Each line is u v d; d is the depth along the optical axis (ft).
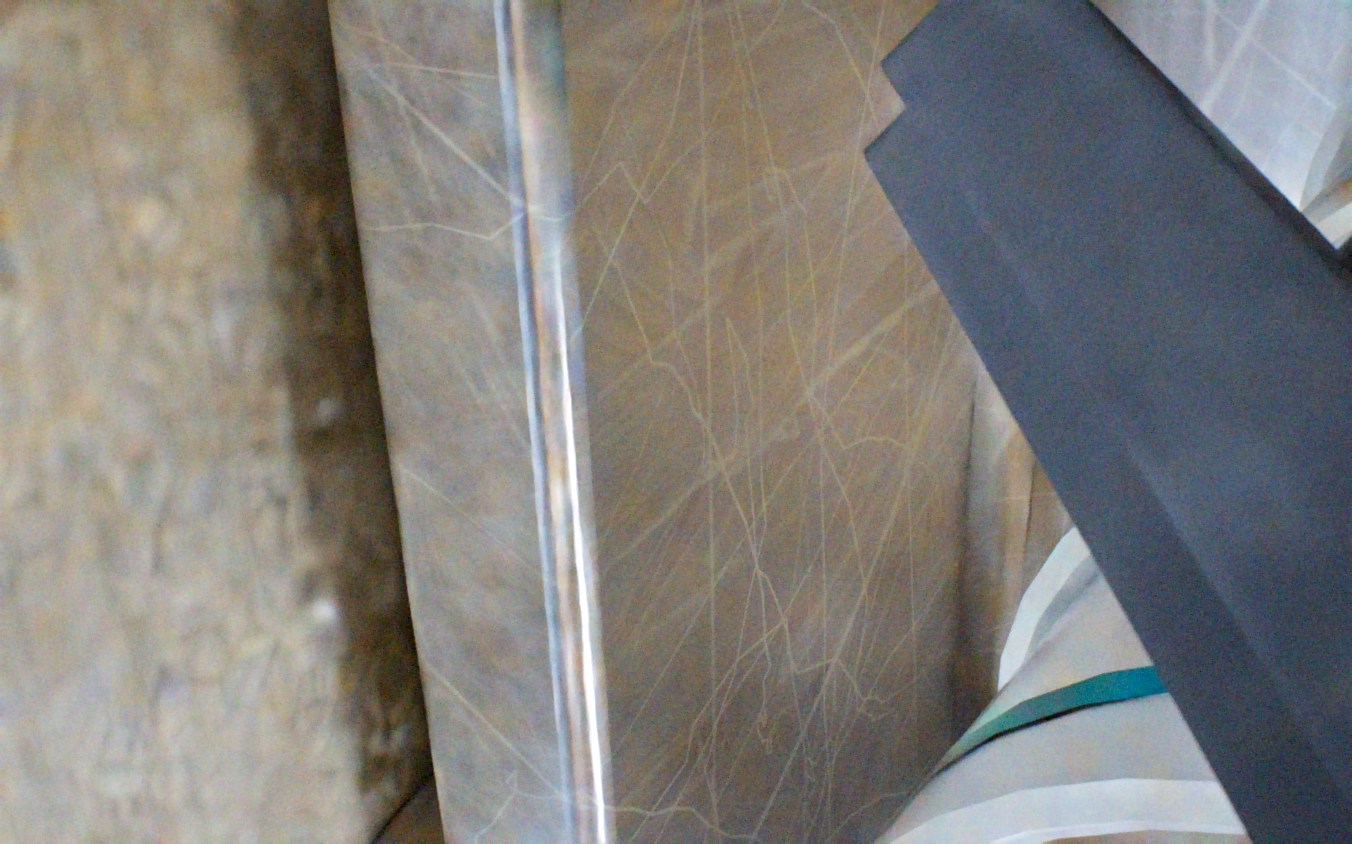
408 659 0.858
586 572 0.704
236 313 0.694
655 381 0.702
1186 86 0.872
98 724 0.695
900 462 0.932
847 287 0.819
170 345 0.670
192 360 0.682
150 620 0.703
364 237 0.654
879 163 0.197
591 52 0.604
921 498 0.971
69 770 0.688
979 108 0.180
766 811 0.920
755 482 0.799
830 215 0.784
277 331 0.717
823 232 0.784
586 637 0.720
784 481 0.824
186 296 0.670
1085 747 0.385
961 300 0.174
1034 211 0.165
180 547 0.706
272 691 0.779
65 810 0.693
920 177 0.190
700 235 0.698
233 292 0.690
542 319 0.638
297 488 0.755
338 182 0.721
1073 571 0.485
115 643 0.690
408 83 0.607
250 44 0.659
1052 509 1.037
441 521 0.712
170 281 0.661
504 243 0.624
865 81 0.775
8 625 0.642
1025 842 0.389
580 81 0.603
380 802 0.873
